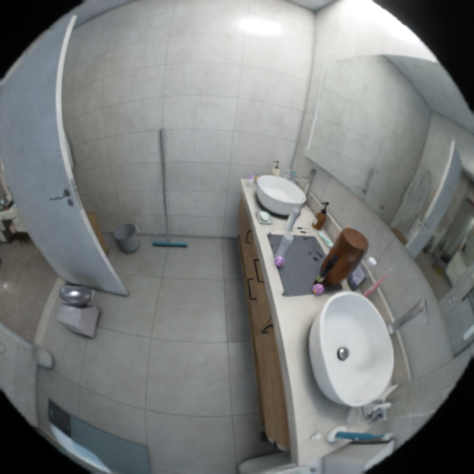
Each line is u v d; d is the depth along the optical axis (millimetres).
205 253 1807
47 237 806
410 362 217
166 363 935
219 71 880
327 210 968
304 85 933
